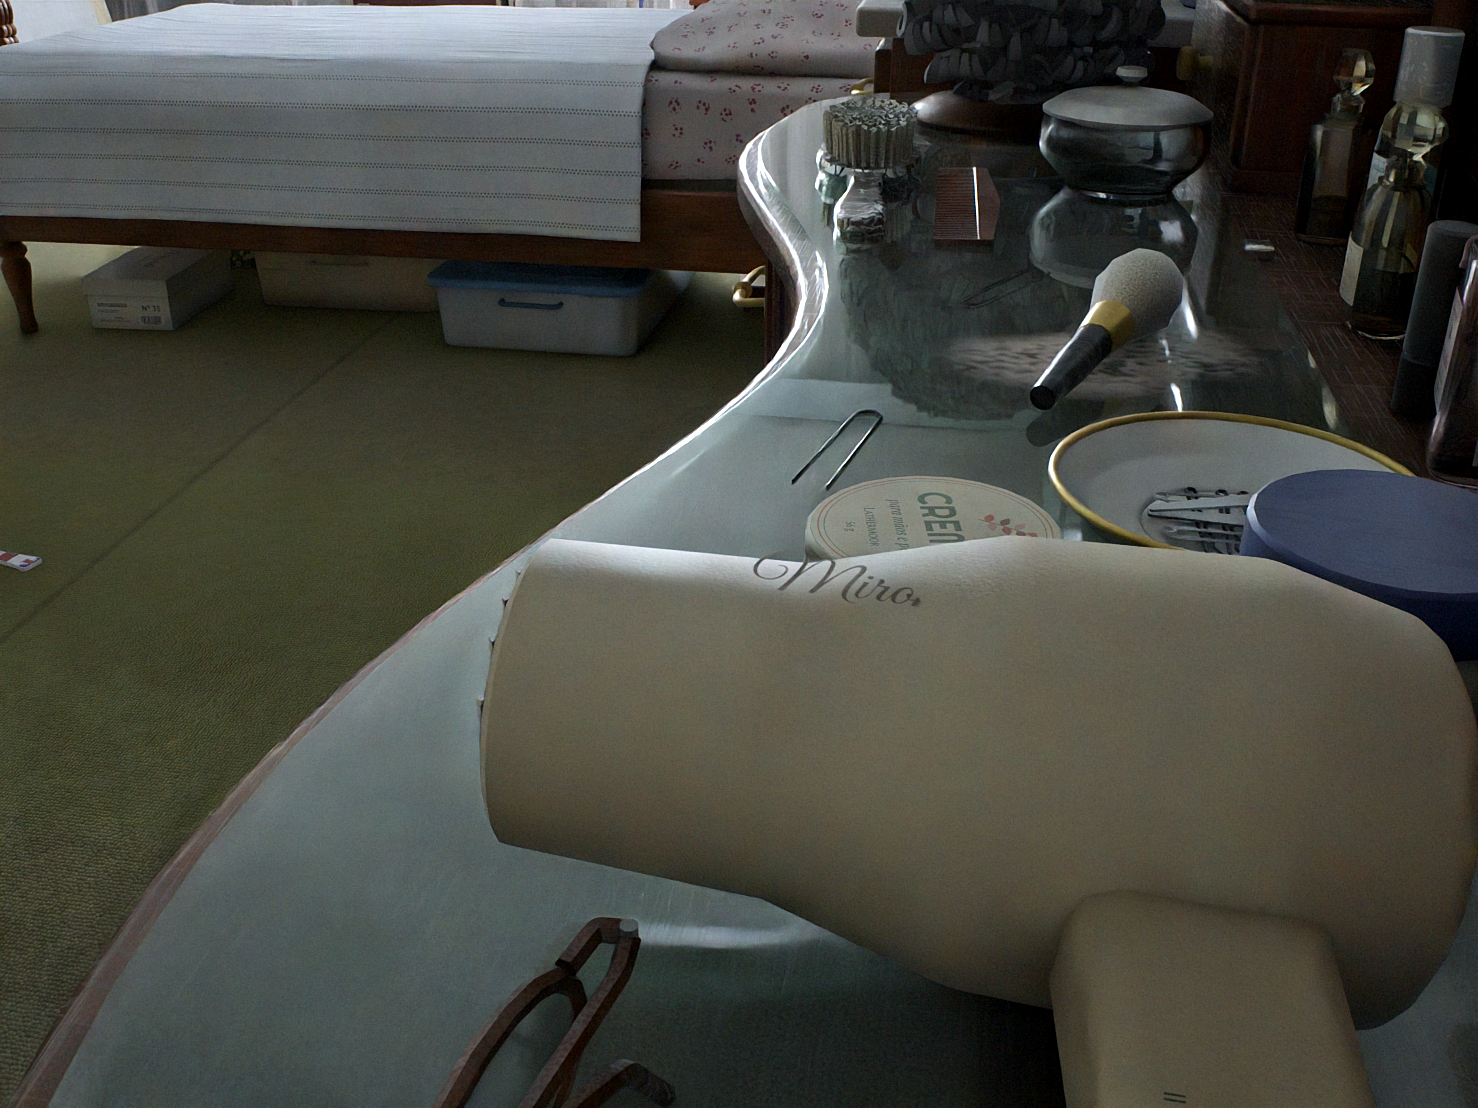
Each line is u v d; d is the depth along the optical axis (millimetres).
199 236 2802
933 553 251
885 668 230
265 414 2572
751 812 236
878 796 226
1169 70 1177
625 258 2677
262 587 1996
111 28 3036
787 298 867
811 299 669
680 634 241
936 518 393
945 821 222
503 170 2606
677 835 241
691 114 2553
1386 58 816
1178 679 221
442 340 2934
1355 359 599
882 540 381
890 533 384
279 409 2594
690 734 236
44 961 1338
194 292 3075
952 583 238
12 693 1751
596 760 239
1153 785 215
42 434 2490
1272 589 234
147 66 2675
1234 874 214
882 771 226
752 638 239
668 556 258
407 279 3061
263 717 1708
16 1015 1276
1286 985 204
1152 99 801
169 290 2959
